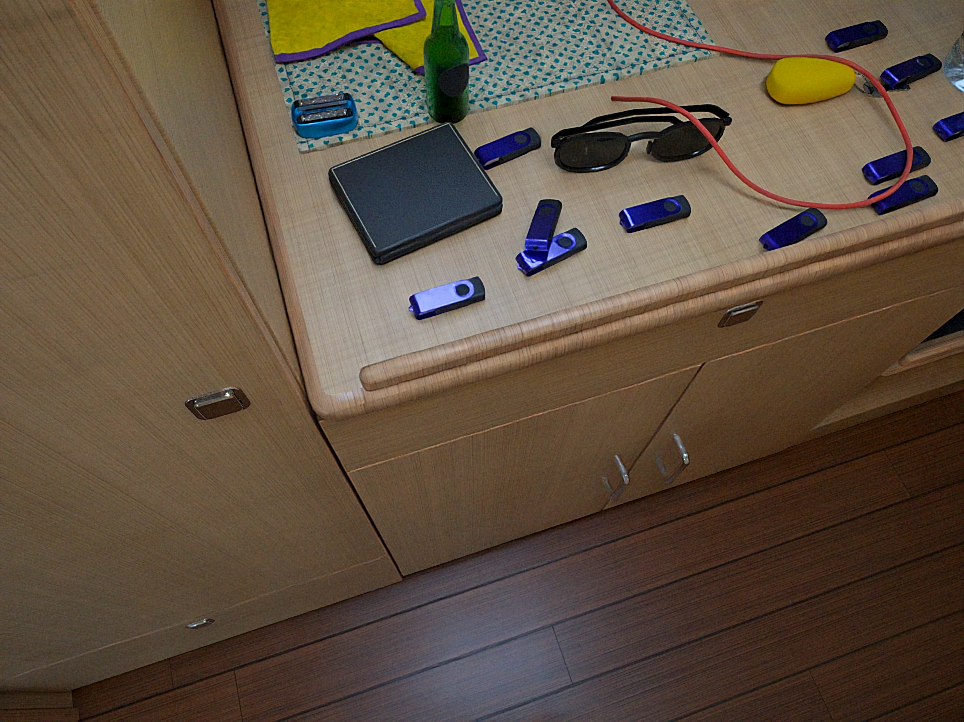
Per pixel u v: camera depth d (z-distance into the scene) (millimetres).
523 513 1038
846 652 1218
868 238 533
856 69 601
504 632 1225
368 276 534
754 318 620
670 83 623
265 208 565
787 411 999
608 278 536
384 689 1184
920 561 1285
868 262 560
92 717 1161
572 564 1275
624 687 1190
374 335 513
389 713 1169
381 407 506
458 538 1048
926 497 1336
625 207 565
